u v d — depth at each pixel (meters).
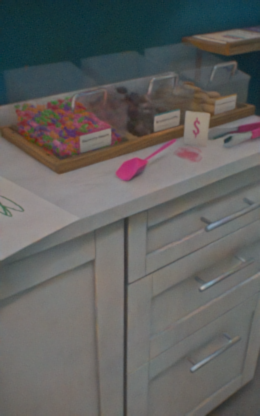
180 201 0.864
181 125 1.000
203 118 0.929
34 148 0.887
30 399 0.834
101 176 0.835
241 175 0.955
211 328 1.140
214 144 0.968
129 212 0.771
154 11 1.196
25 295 0.727
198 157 0.910
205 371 1.229
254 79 1.562
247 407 1.474
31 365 0.800
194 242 0.946
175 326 1.031
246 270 1.147
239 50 1.202
